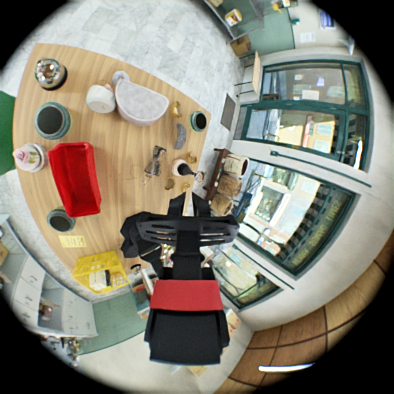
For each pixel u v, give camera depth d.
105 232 0.313
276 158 1.286
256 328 0.850
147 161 0.343
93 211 0.215
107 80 0.152
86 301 0.791
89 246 0.273
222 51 0.918
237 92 1.572
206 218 0.128
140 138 0.294
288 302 0.695
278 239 7.716
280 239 7.547
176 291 0.051
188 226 0.111
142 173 0.347
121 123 0.236
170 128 0.347
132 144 0.285
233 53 1.043
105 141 0.226
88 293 0.906
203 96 1.160
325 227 0.762
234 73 1.297
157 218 0.126
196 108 0.378
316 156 0.793
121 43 0.338
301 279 0.709
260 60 1.063
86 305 0.714
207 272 0.074
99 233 0.295
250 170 3.984
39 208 0.123
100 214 0.283
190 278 0.062
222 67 1.088
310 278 0.603
